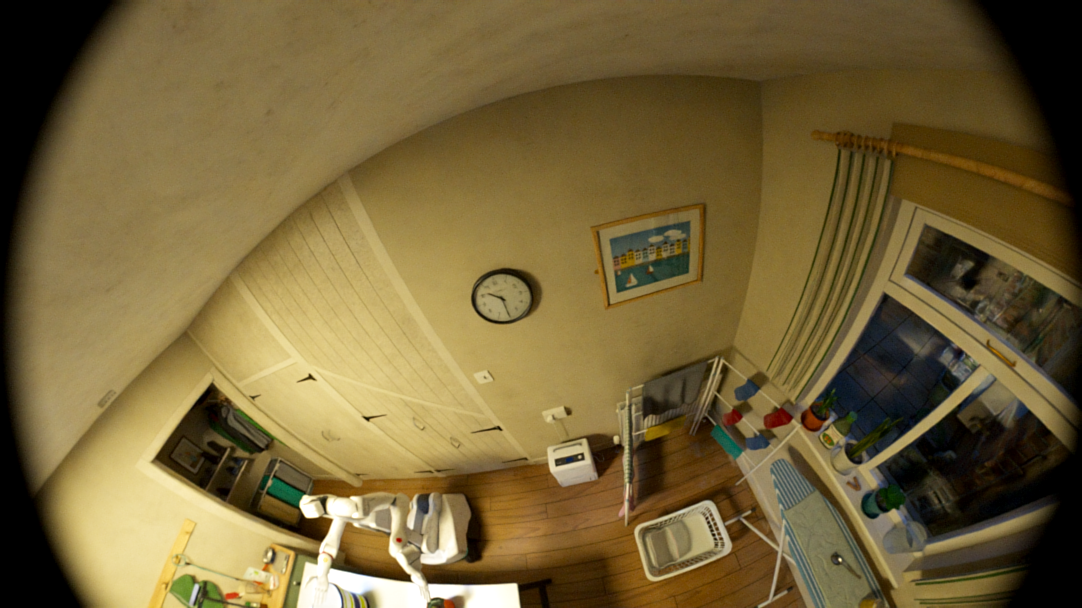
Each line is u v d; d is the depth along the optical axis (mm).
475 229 866
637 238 950
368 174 675
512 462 2036
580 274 1028
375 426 1541
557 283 1042
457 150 691
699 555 1100
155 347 431
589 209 869
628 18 229
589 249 966
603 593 1115
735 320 1317
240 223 381
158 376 533
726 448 1419
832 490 620
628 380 1495
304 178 453
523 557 1441
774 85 494
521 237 907
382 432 1593
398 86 291
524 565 1388
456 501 1701
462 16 169
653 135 713
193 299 514
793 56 264
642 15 218
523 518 1706
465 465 2010
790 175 651
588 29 264
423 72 281
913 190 206
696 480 1563
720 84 575
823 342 670
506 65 366
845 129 341
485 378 1313
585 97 627
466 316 1084
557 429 1742
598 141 722
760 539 1022
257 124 151
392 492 2072
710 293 1168
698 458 1695
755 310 1158
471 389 1374
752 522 1140
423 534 1316
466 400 1436
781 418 896
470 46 251
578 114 662
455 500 1703
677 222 919
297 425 1516
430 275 946
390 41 165
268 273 783
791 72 374
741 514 1221
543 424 1677
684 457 1747
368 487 2145
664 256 1009
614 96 627
